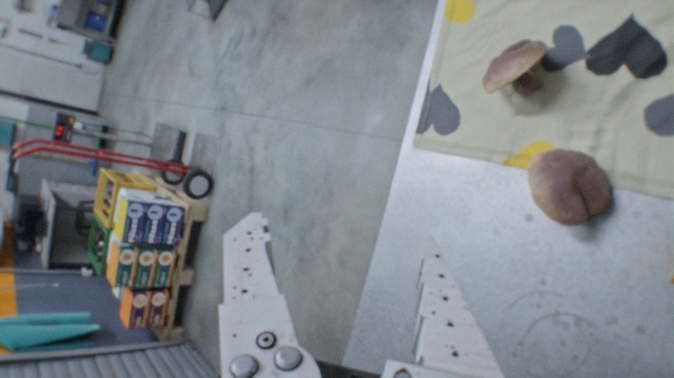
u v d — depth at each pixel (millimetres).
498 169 294
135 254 2166
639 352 211
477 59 316
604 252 236
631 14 235
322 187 1726
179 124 2943
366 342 360
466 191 311
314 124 1818
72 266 3132
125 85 4288
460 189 315
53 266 3002
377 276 362
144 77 3787
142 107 3684
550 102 270
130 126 3893
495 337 278
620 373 217
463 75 324
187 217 2336
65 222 3421
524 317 266
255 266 120
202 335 2317
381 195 1494
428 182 337
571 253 250
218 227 2318
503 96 296
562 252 254
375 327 356
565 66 265
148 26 3995
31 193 3724
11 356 1663
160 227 2245
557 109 267
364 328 364
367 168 1559
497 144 296
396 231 354
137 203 2121
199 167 2583
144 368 2027
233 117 2357
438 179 330
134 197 2224
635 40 233
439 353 95
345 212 1612
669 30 218
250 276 116
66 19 4422
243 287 112
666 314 205
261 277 116
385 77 1553
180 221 2330
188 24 3134
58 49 4851
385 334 347
